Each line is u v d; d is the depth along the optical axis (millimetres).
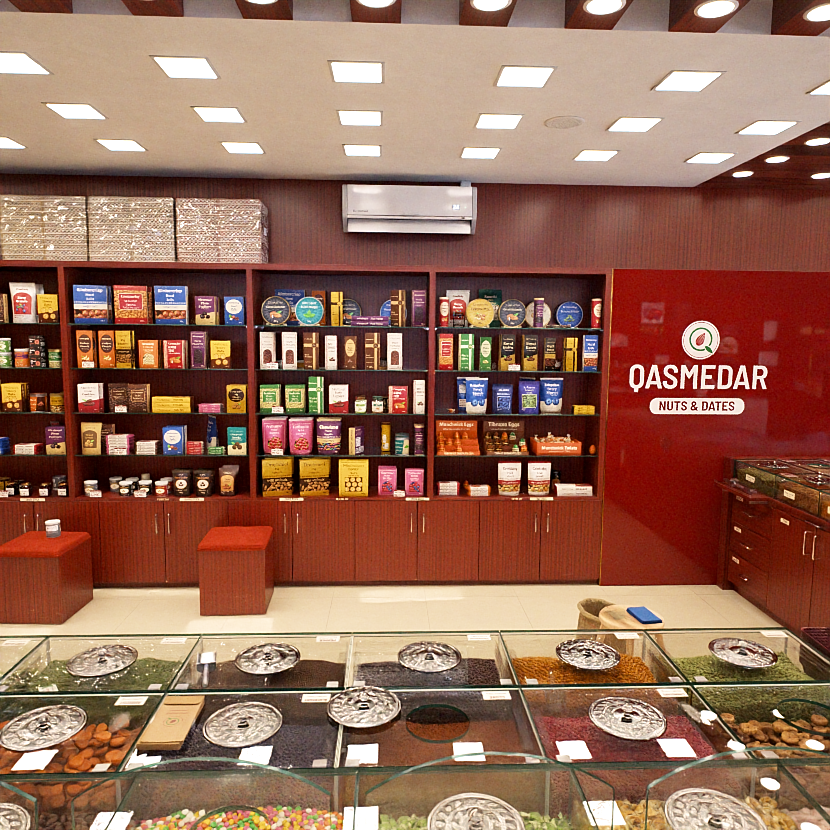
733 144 3766
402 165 4302
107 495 4611
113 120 3442
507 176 4573
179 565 4614
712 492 4724
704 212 4865
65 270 4380
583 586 4759
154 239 4579
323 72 2784
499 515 4674
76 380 4541
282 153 4042
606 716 1456
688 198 4848
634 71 2743
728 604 4462
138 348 4784
